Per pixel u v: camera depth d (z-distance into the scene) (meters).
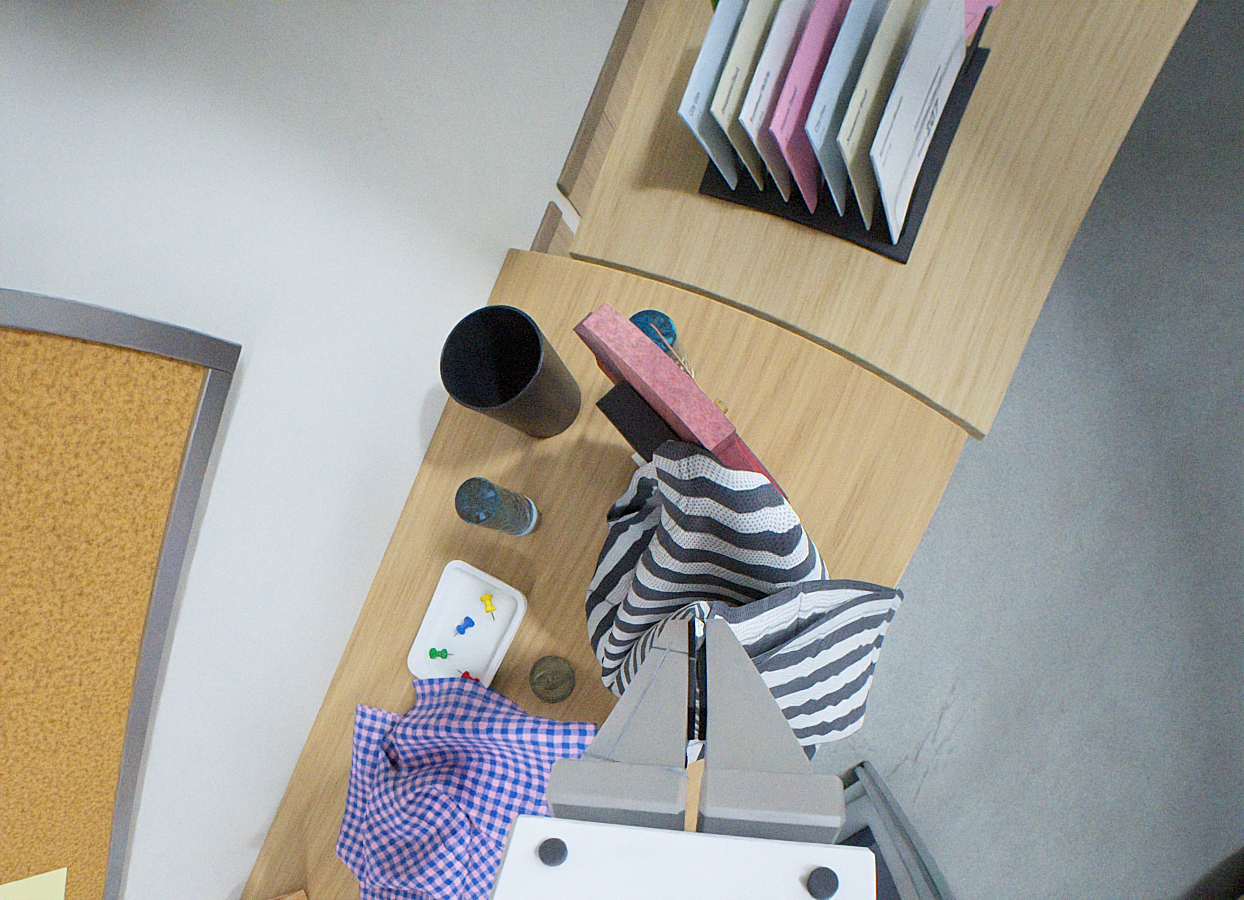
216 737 0.512
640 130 0.238
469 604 0.435
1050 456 0.307
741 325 0.221
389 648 0.510
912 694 0.668
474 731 0.410
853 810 0.713
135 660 0.371
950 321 0.137
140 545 0.313
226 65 0.138
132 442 0.264
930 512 0.168
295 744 0.614
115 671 0.365
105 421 0.247
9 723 0.331
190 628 0.403
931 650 0.619
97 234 0.183
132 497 0.288
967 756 0.579
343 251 0.259
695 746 0.322
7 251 0.166
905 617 0.653
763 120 0.135
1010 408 0.342
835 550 0.225
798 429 0.220
